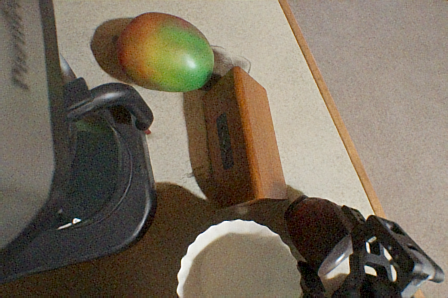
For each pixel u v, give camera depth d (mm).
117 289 350
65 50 436
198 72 363
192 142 398
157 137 400
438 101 1393
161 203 377
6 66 121
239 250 328
